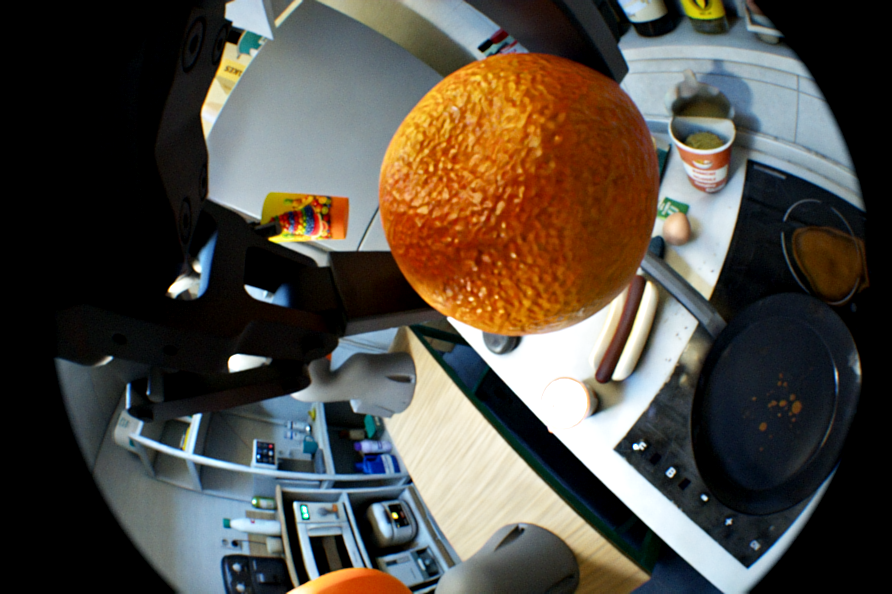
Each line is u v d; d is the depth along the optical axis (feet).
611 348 0.932
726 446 0.494
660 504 0.603
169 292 0.733
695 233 0.849
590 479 2.915
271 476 2.561
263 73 1.000
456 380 2.395
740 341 0.584
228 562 0.995
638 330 0.866
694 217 0.862
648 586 1.315
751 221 0.612
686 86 0.502
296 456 4.158
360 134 1.605
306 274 0.174
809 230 0.352
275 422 4.472
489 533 1.425
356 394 2.401
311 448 3.728
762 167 0.545
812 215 0.330
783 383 0.383
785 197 0.453
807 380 0.291
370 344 5.239
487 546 1.129
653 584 1.287
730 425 0.515
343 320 0.173
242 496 2.471
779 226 0.490
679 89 0.540
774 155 0.475
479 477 1.715
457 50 1.747
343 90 1.376
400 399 2.628
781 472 0.247
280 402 4.623
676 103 0.617
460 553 1.492
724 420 0.542
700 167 0.695
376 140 1.685
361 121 1.560
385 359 2.735
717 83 0.489
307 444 3.723
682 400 0.718
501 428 1.871
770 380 0.436
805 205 0.359
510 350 1.451
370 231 1.991
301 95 1.243
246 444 3.492
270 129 1.248
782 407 0.356
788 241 0.452
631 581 0.610
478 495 1.650
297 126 1.344
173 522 1.052
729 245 0.697
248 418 4.065
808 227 0.356
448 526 1.706
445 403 2.285
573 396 0.909
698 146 0.701
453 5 1.138
